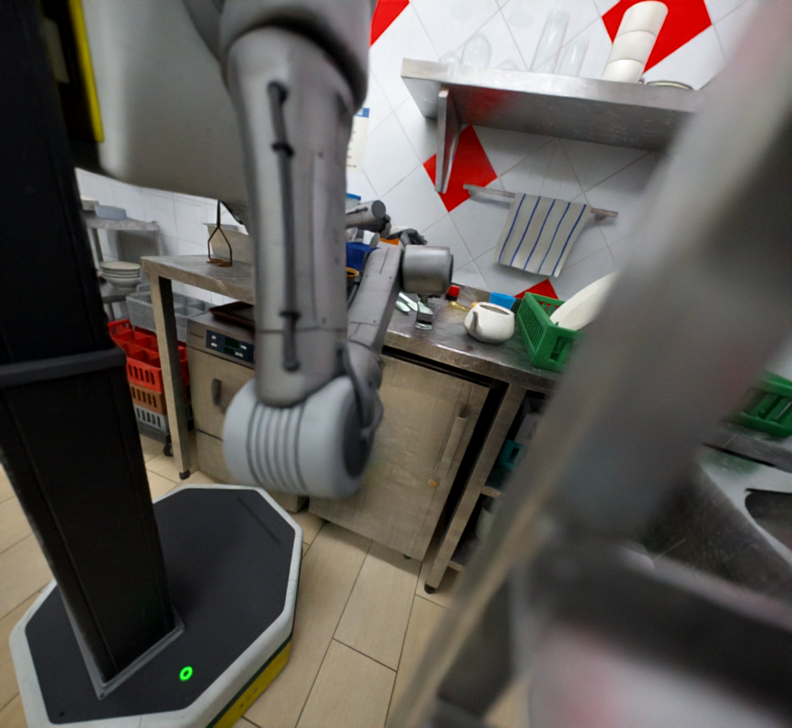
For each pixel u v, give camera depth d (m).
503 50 0.956
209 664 0.601
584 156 0.989
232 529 0.846
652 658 0.069
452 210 1.159
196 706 0.551
